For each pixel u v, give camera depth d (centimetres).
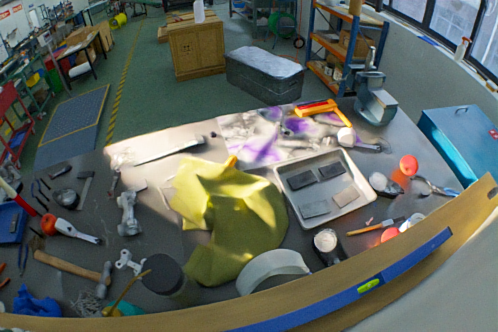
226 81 257.0
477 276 10.2
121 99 251.5
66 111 240.2
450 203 39.5
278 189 62.3
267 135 77.4
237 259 51.1
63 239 55.6
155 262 34.1
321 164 69.1
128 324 29.6
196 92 246.0
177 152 74.4
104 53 337.5
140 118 224.2
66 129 215.7
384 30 164.8
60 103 256.7
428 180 62.4
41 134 228.6
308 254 52.9
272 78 197.7
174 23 231.1
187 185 63.6
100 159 74.6
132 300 46.6
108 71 311.4
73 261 51.6
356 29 161.1
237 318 30.8
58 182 69.1
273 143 74.5
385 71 193.3
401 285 31.0
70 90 291.4
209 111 223.4
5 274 45.4
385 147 73.1
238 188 64.2
